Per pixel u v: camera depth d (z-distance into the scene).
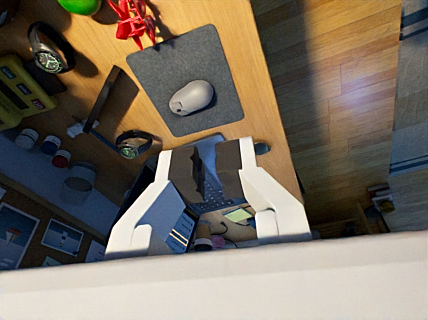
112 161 0.681
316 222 2.507
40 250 0.586
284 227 0.067
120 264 0.063
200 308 0.052
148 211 0.082
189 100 0.493
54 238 0.625
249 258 0.057
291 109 1.477
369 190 2.051
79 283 0.061
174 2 0.400
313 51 1.222
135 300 0.055
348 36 1.171
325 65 1.276
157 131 0.602
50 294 0.061
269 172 0.721
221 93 0.521
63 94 0.524
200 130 0.596
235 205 0.828
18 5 0.398
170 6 0.404
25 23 0.422
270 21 1.120
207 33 0.433
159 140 0.624
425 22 1.124
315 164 1.847
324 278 0.050
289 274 0.052
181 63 0.472
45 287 0.062
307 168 1.880
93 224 0.767
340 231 2.325
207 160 0.661
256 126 0.592
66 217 0.668
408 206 2.295
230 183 0.091
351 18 1.114
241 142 0.093
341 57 1.245
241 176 0.085
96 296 0.058
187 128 0.591
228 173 0.087
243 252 0.058
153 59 0.466
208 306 0.051
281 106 1.461
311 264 0.052
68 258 0.647
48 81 0.489
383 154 1.772
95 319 0.055
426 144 1.695
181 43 0.445
